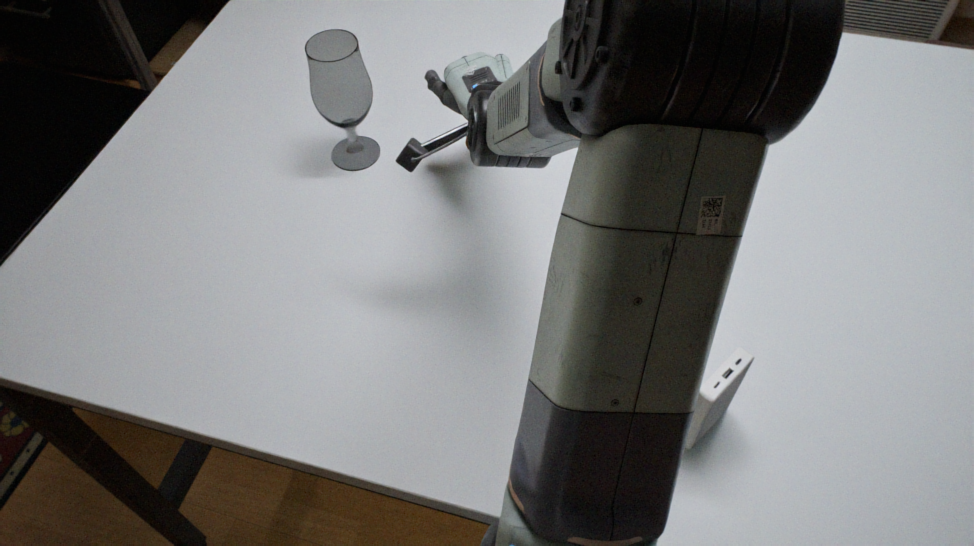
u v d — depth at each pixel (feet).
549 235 3.004
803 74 0.968
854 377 2.571
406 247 2.988
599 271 1.096
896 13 6.551
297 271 2.929
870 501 2.306
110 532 4.926
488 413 2.528
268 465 5.182
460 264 2.926
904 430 2.447
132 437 5.343
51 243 3.056
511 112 1.818
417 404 2.557
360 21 3.953
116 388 2.629
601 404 1.186
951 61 3.606
